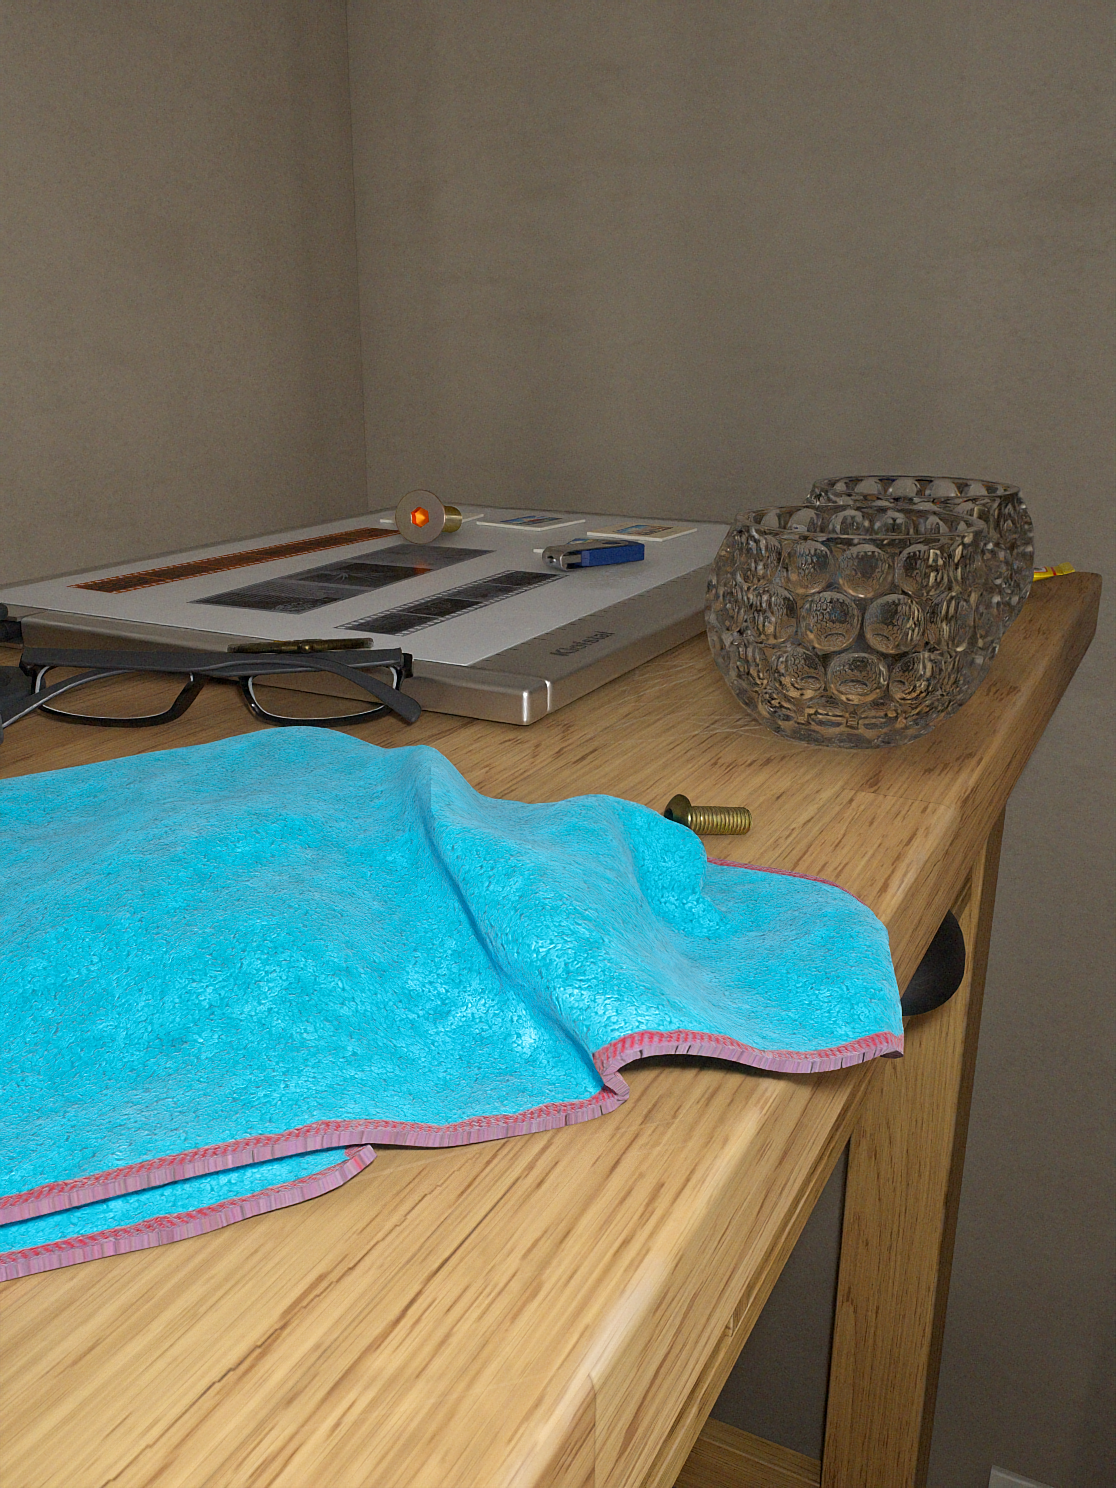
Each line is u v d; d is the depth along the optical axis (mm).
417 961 260
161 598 584
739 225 810
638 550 669
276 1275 188
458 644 498
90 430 749
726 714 465
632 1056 214
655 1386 196
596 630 524
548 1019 237
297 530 785
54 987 244
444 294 920
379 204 924
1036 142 722
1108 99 700
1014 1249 917
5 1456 158
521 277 889
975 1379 962
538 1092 229
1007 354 759
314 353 918
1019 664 536
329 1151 211
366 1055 231
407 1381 169
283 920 256
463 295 913
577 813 293
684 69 800
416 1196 205
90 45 710
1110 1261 886
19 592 596
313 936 253
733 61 785
